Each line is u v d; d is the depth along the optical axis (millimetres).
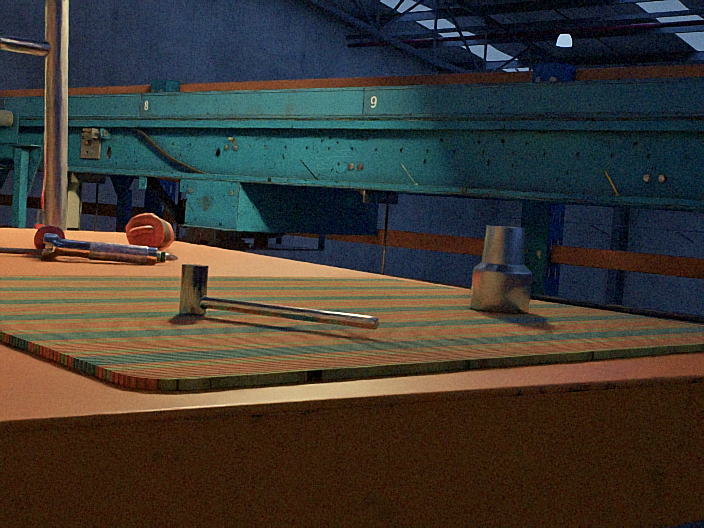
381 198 2440
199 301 426
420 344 386
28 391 268
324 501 288
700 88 1851
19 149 3296
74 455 245
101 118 3083
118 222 3929
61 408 251
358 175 2435
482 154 2200
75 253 709
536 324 483
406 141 2338
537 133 2109
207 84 3870
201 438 264
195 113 2789
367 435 294
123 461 252
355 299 543
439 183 2276
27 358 317
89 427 247
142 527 257
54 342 331
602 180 2012
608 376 361
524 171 2130
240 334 380
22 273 595
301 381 310
